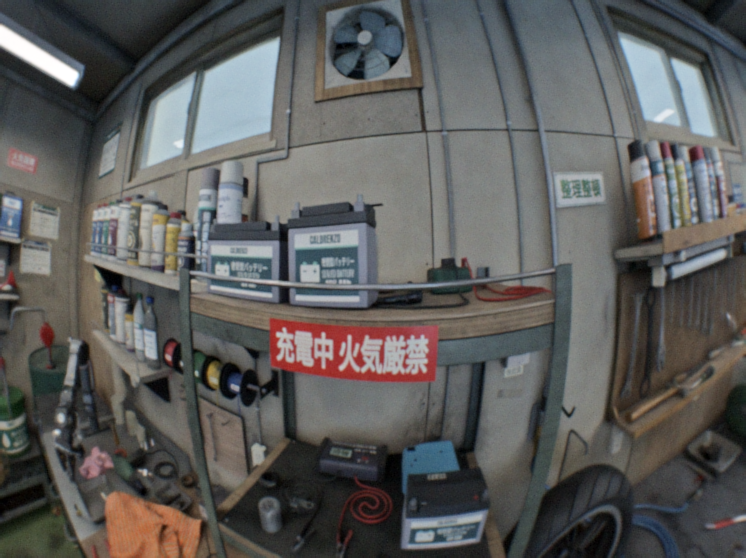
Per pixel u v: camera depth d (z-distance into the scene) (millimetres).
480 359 219
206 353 777
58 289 1125
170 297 860
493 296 308
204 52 1038
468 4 654
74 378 520
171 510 474
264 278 353
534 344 200
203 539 438
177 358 685
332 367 265
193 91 1044
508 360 485
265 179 780
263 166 789
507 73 594
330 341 270
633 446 249
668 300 271
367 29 765
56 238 1147
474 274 572
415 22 701
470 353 224
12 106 647
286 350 283
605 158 454
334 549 264
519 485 416
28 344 740
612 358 369
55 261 1122
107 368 1044
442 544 235
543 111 547
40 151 969
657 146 268
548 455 163
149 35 1152
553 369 184
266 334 293
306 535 284
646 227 288
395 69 696
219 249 383
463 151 617
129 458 577
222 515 297
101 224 834
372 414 597
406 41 697
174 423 800
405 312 278
